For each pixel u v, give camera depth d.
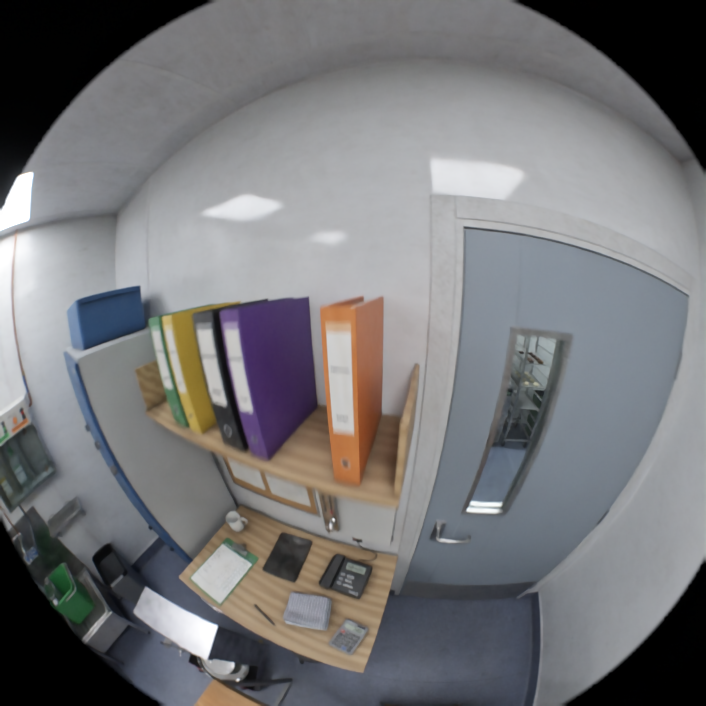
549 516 0.615
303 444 0.521
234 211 0.570
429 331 0.537
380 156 0.425
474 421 0.586
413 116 0.358
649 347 0.340
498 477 2.133
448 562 0.848
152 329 0.460
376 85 0.332
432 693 0.349
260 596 0.631
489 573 0.823
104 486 0.814
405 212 0.464
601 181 0.258
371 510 0.688
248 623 0.489
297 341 0.550
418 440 0.644
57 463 0.471
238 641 0.476
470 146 0.357
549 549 0.671
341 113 0.392
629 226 0.267
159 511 0.638
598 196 0.282
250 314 0.383
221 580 0.653
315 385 0.663
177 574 0.985
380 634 0.844
